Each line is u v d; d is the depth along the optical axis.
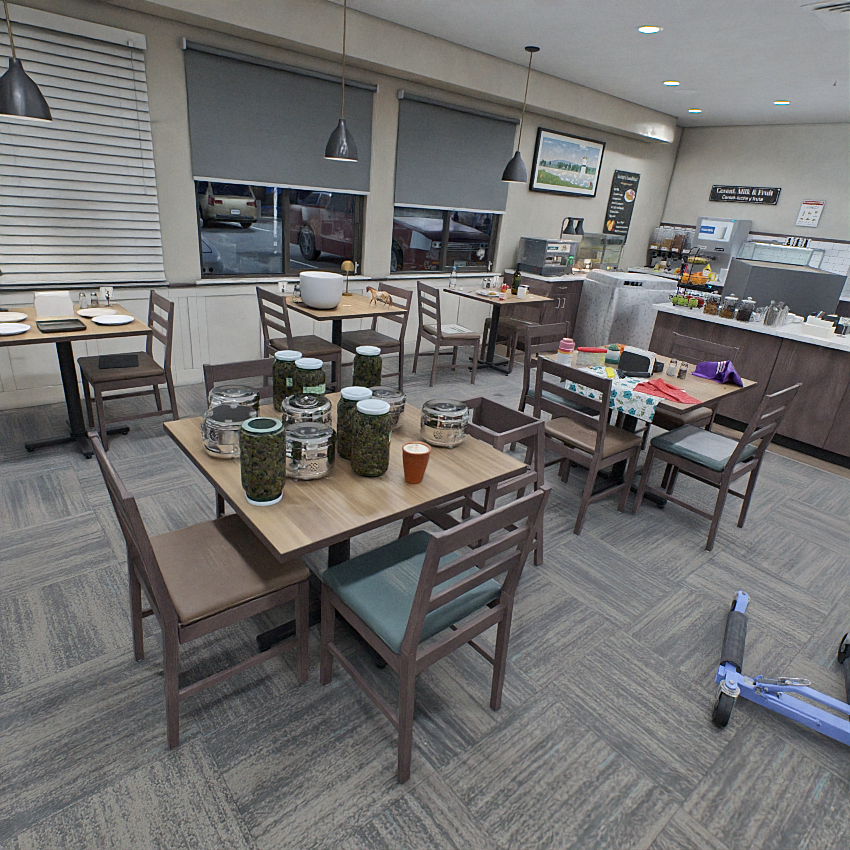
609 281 5.536
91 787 1.481
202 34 3.640
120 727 1.647
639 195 7.489
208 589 1.555
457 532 1.256
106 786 1.487
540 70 5.189
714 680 2.013
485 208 5.752
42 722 1.641
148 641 1.957
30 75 3.141
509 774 1.614
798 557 2.818
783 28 3.528
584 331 5.977
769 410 4.212
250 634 2.028
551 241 5.894
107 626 2.005
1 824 1.380
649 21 3.623
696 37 3.854
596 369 2.990
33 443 3.148
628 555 2.705
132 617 1.802
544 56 4.695
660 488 3.405
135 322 3.121
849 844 1.512
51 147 3.303
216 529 1.824
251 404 1.852
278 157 4.214
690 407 2.565
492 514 1.331
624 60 4.593
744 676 2.043
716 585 2.541
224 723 1.688
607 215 7.149
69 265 3.575
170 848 1.363
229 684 1.820
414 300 5.588
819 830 1.540
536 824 1.490
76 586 2.182
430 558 1.240
